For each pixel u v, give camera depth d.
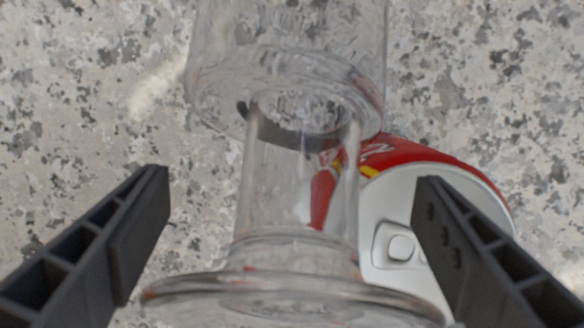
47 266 0.067
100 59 0.267
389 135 0.230
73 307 0.062
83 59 0.268
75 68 0.269
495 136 0.263
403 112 0.264
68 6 0.264
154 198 0.091
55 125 0.274
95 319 0.069
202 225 0.278
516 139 0.263
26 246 0.284
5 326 0.059
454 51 0.258
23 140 0.276
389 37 0.259
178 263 0.281
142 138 0.272
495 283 0.067
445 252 0.082
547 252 0.270
